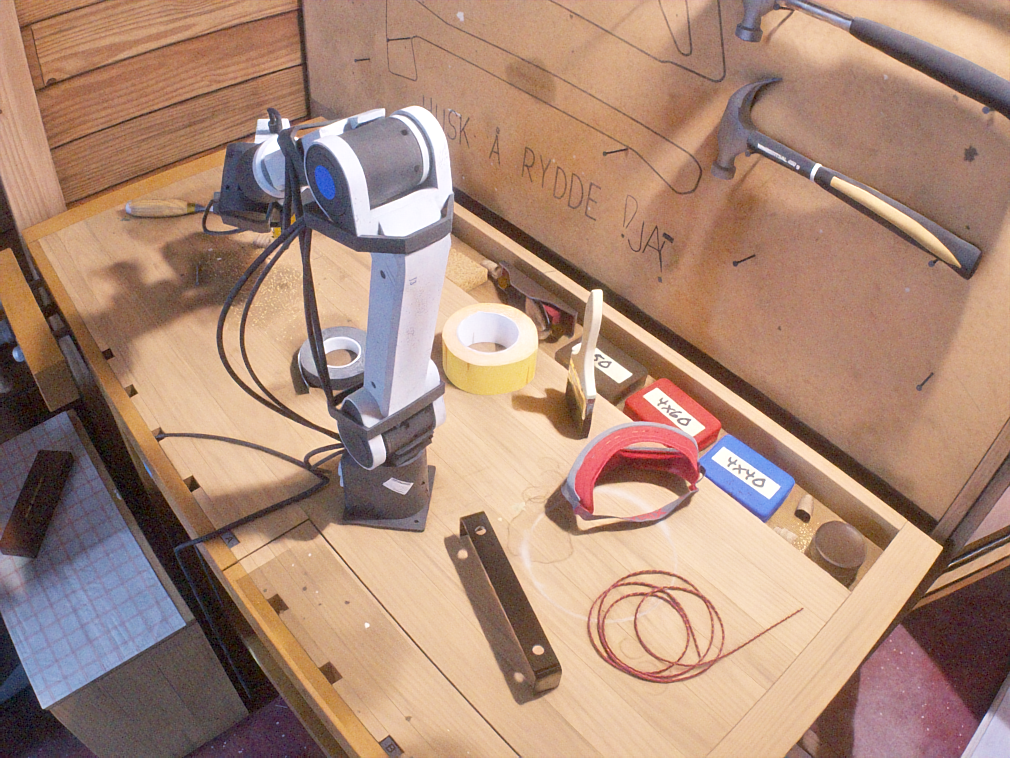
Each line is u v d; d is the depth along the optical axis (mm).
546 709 683
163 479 848
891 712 1468
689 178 938
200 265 1143
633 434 841
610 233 1093
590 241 1133
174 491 837
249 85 1509
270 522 817
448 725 667
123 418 912
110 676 1070
